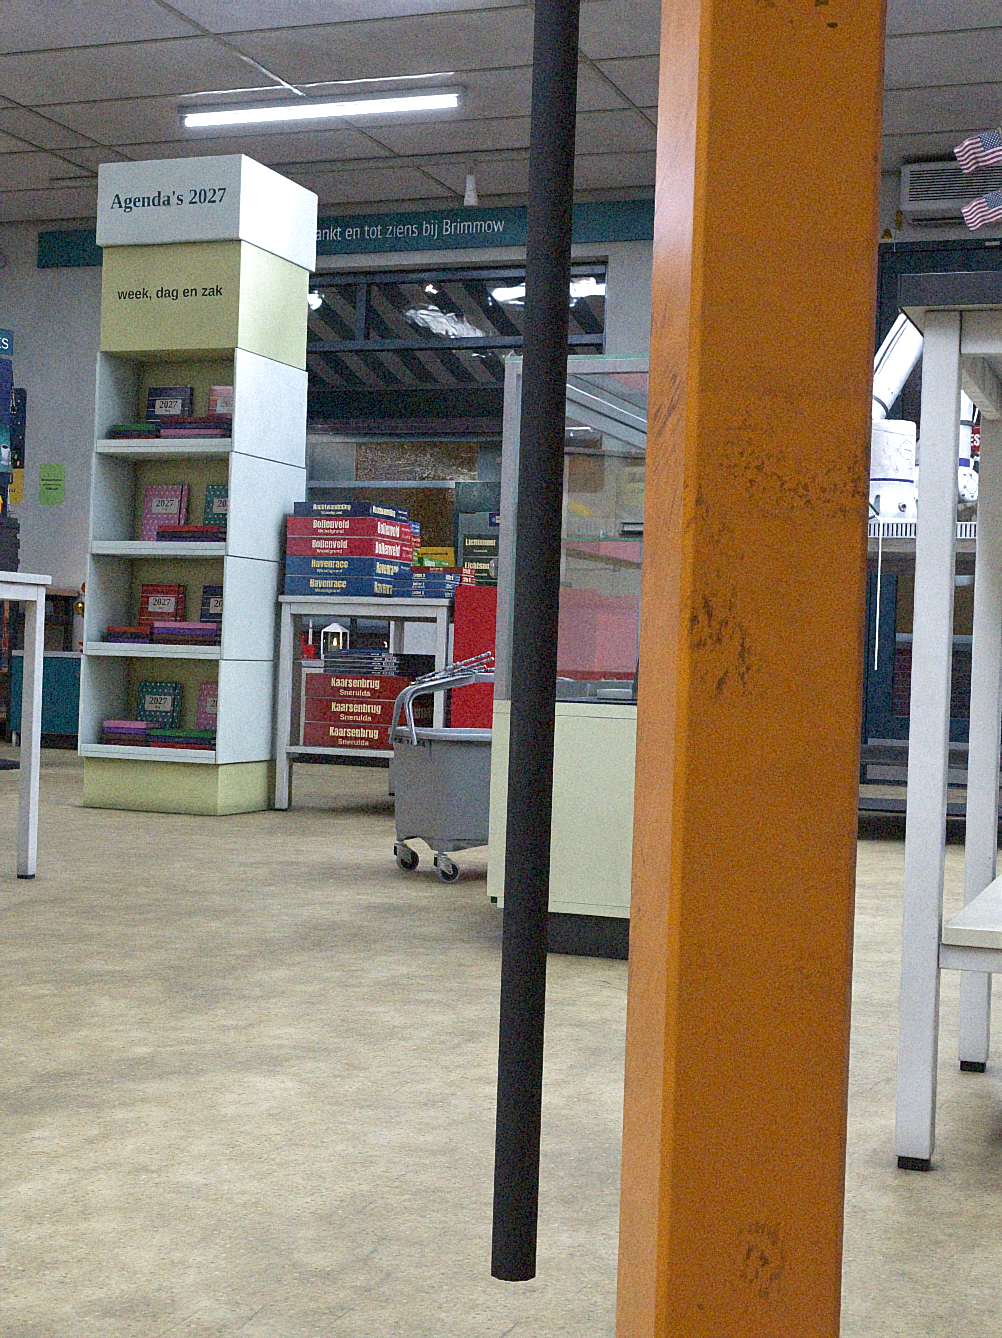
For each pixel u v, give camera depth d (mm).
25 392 9750
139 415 5914
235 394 5546
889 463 5366
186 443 5601
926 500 1867
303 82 7210
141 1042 2346
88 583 5694
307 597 5760
